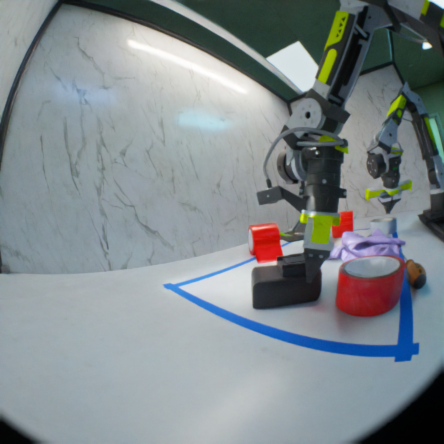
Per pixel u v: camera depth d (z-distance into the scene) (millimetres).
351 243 354
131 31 592
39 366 71
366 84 832
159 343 162
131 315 223
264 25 1594
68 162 417
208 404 71
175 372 113
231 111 845
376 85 777
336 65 201
